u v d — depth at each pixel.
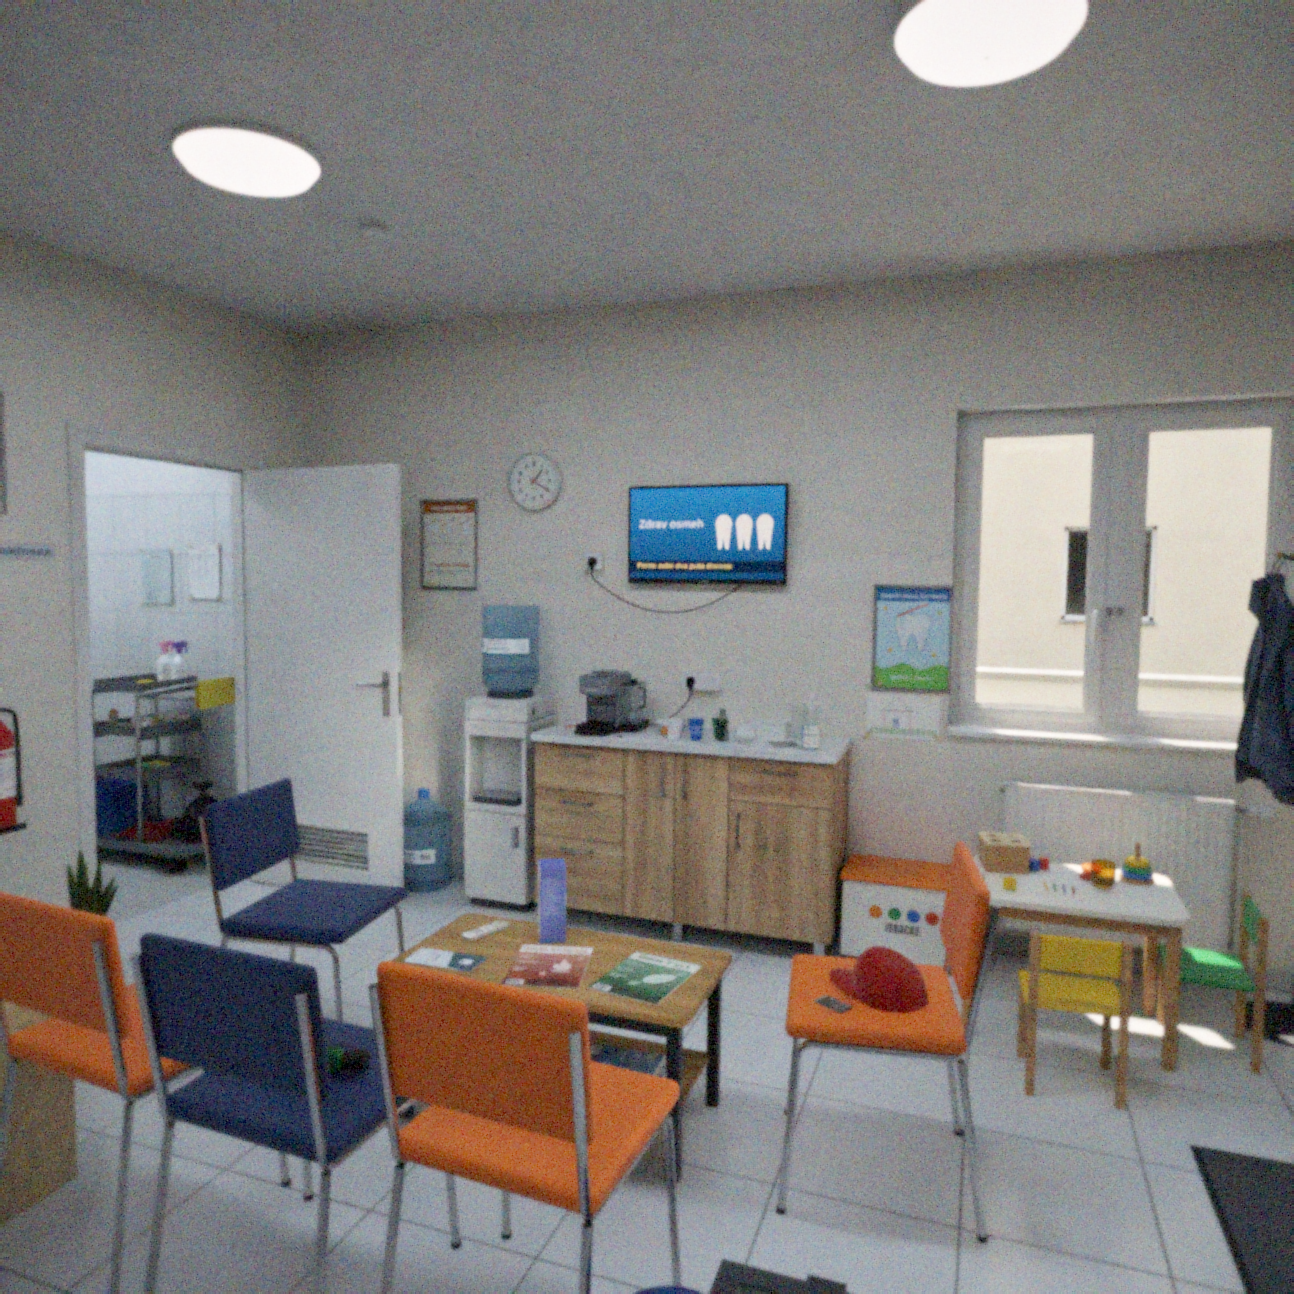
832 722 4.109
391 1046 1.744
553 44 2.220
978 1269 2.118
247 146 2.648
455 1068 1.692
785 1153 2.289
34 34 2.202
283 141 2.677
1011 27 1.997
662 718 4.379
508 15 2.107
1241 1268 2.125
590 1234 1.632
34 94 2.479
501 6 2.074
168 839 5.050
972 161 2.817
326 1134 1.792
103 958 1.915
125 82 2.413
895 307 3.918
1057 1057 3.064
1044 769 3.824
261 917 2.916
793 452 4.099
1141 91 2.405
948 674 3.917
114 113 2.578
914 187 3.009
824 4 2.055
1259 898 3.588
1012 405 3.786
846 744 3.926
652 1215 2.286
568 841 4.091
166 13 2.113
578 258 3.715
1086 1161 2.517
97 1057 2.067
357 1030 2.202
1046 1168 2.485
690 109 2.522
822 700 4.118
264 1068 1.782
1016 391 3.778
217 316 4.407
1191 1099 2.824
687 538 4.223
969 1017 2.193
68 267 3.696
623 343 4.338
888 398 3.949
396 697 4.319
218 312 4.412
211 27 2.166
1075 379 3.702
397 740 4.334
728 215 3.258
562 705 4.552
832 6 2.061
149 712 5.460
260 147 2.661
